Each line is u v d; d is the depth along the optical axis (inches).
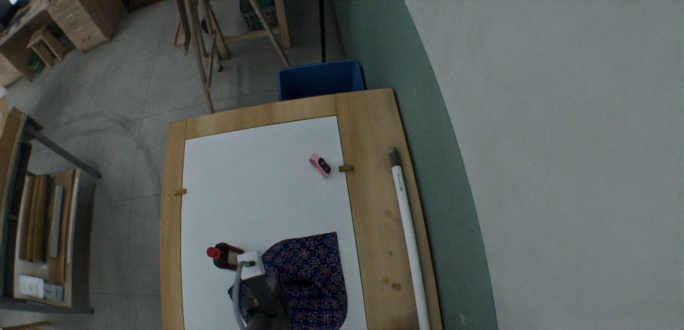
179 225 27.93
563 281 9.52
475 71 15.69
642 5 4.05
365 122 31.58
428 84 23.29
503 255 14.72
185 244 27.24
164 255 26.80
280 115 32.14
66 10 64.94
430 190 26.15
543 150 10.74
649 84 4.62
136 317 53.87
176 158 30.65
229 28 83.28
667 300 3.85
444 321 24.35
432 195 25.76
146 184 65.46
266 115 32.20
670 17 3.10
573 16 7.32
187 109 72.81
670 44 3.41
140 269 57.94
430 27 20.80
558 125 9.53
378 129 31.24
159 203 63.65
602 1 5.69
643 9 4.06
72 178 56.62
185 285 25.78
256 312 17.59
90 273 57.03
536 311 11.36
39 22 78.32
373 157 30.10
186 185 29.49
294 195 28.88
